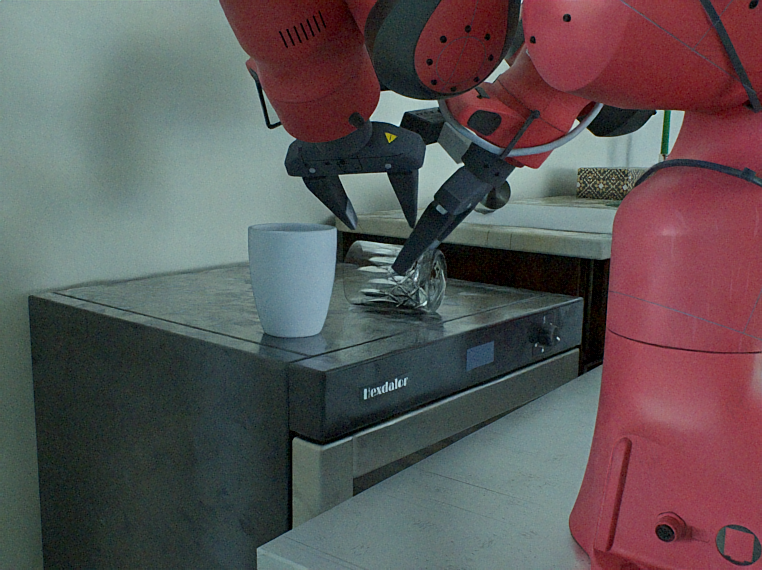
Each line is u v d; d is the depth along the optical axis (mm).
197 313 880
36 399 986
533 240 1159
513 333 887
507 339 879
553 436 738
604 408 533
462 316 887
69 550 979
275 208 1313
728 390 476
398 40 523
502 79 798
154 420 829
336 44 607
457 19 513
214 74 1190
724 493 466
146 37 1099
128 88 1088
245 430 737
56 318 931
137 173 1114
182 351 784
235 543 767
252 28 577
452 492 617
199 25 1160
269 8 561
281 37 579
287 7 562
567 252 1127
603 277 1158
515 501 603
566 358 996
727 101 479
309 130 658
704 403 478
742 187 472
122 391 861
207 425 772
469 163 831
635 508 499
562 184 2027
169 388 805
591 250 1104
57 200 1032
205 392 768
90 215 1069
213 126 1200
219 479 771
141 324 827
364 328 821
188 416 790
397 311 906
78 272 1066
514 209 1560
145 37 1097
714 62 442
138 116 1104
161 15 1112
